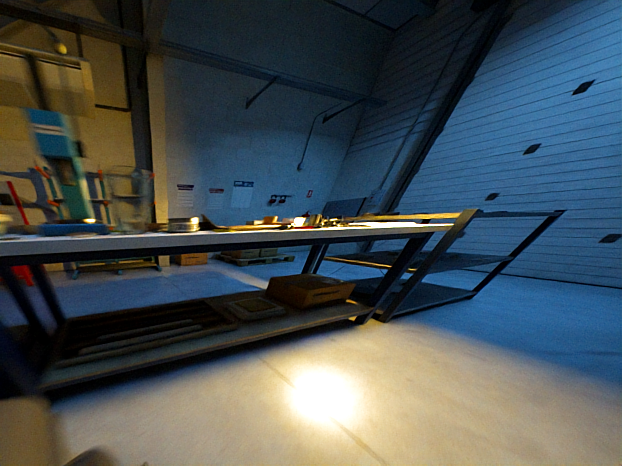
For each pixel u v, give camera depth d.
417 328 1.183
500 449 0.555
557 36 1.787
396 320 1.283
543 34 1.838
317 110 2.946
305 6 2.281
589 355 0.921
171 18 2.007
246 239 0.550
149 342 0.793
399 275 1.026
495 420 0.635
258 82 2.529
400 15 2.521
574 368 0.845
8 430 0.306
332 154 3.422
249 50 2.332
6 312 1.540
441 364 0.885
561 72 1.799
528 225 2.073
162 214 2.675
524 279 2.072
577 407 0.672
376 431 0.610
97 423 0.654
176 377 0.844
